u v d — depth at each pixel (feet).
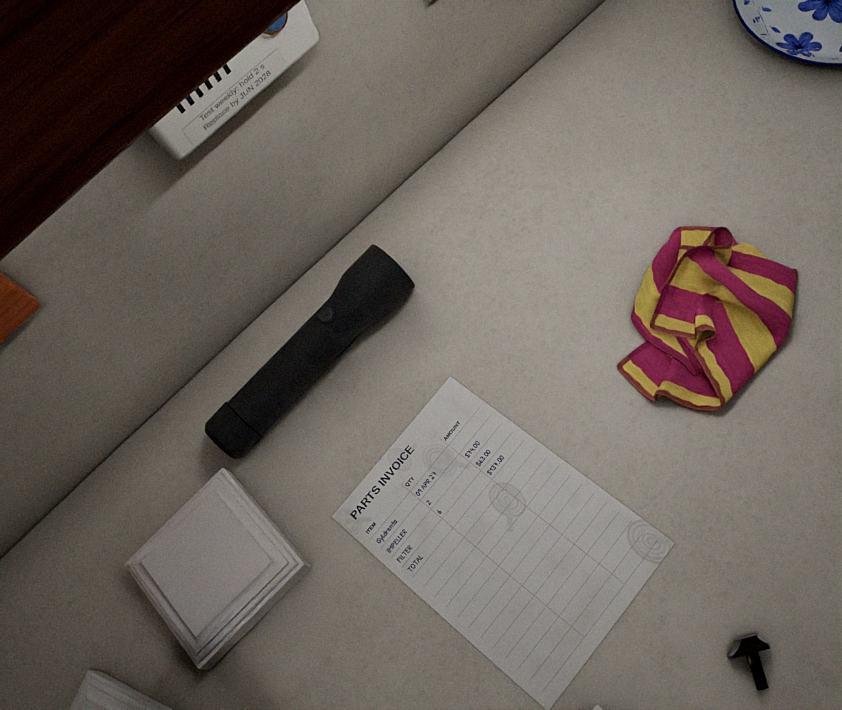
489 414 1.913
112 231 1.669
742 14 2.163
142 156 1.604
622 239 2.027
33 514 2.048
